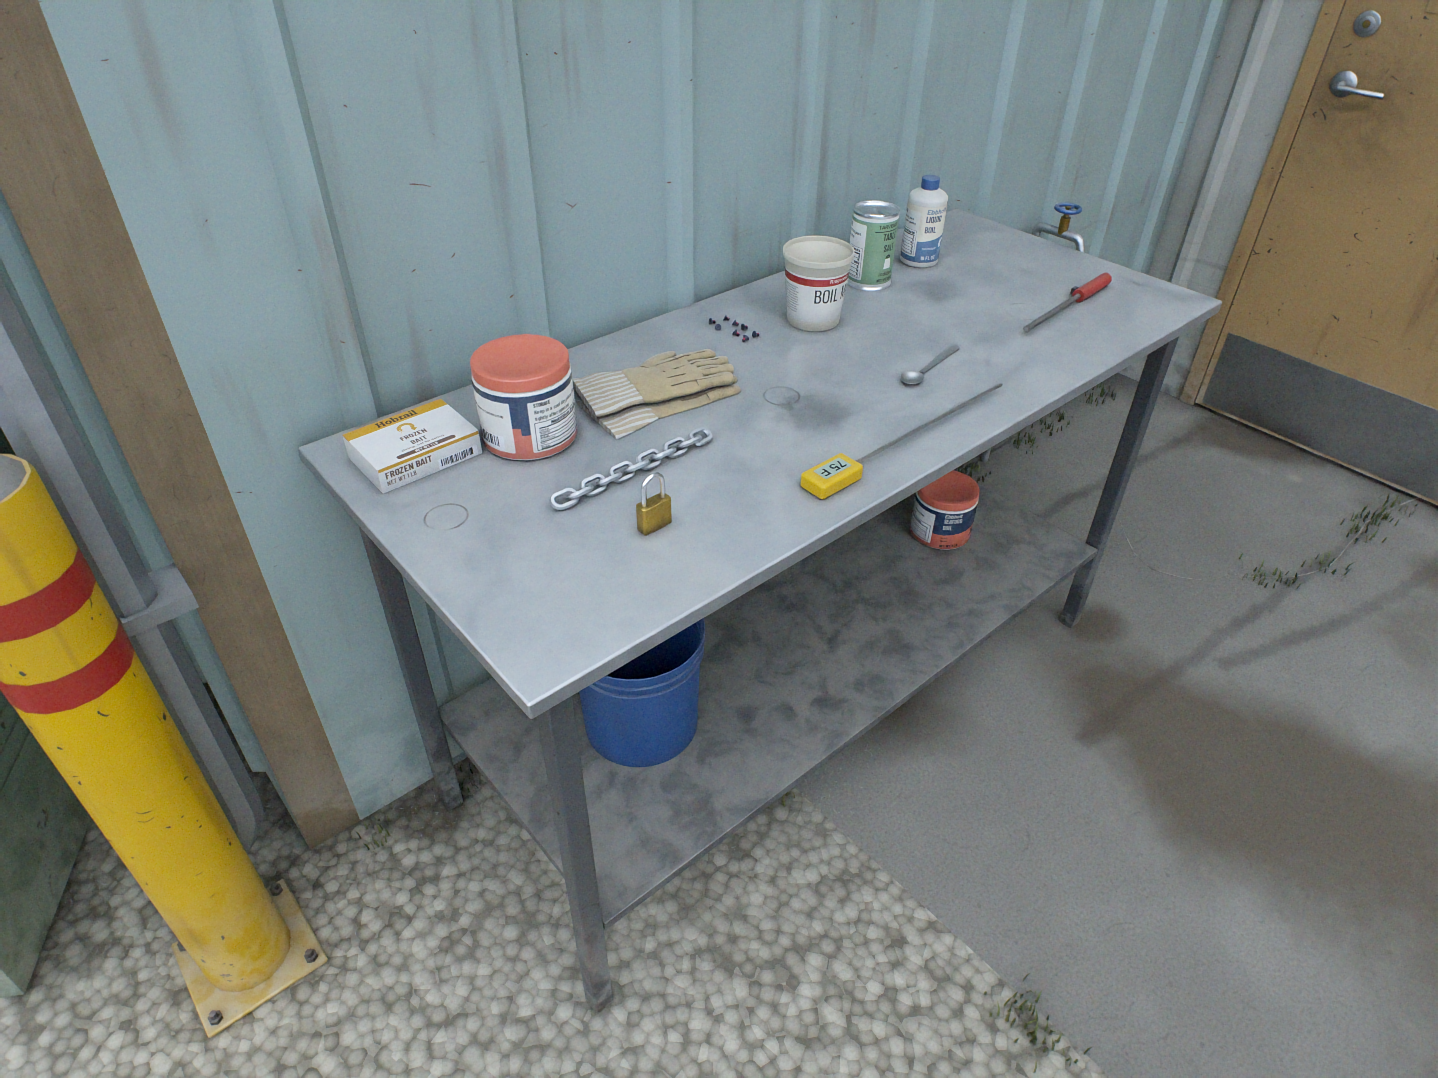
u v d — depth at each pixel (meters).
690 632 1.613
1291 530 2.528
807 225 1.787
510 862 1.735
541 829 1.507
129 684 1.149
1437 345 2.443
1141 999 1.544
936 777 1.890
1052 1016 1.522
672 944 1.614
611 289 1.577
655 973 1.574
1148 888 1.701
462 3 1.190
